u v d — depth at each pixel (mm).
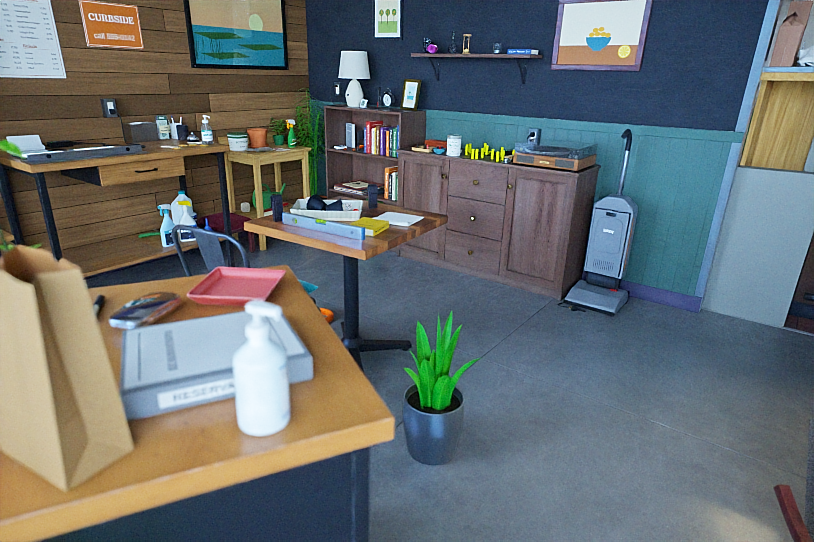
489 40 3786
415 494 1929
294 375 926
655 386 2637
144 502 715
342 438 817
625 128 3406
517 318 3310
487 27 3770
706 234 3308
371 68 4453
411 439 2045
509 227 3636
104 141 3617
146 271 3887
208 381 860
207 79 4105
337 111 4542
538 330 3165
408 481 1988
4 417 723
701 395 2577
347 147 4621
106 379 710
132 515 752
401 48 4230
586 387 2610
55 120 3364
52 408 650
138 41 3645
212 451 764
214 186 4365
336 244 2204
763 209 3189
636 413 2425
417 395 2119
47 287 644
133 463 739
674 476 2058
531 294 3671
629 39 3256
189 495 740
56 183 3447
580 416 2390
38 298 625
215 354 936
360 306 3415
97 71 3489
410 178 4028
